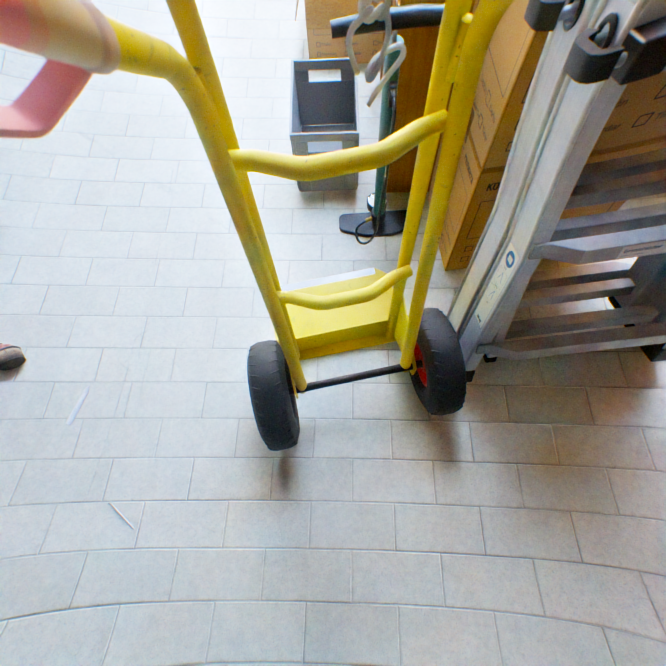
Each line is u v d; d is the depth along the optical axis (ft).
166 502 3.465
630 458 3.495
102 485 3.538
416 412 3.684
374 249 4.381
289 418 2.997
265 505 3.426
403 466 3.509
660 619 3.115
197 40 1.448
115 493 3.509
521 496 3.398
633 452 3.513
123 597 3.228
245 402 3.770
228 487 3.491
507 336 3.335
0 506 3.518
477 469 3.485
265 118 5.166
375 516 3.367
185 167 4.895
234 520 3.392
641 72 1.762
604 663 3.024
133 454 3.626
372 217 4.392
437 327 3.071
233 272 4.322
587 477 3.444
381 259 4.330
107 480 3.551
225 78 5.444
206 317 4.125
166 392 3.833
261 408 2.924
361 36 5.225
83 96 5.332
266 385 2.932
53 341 4.070
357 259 4.340
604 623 3.094
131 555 3.328
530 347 3.186
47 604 3.248
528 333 3.333
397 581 3.193
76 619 3.200
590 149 2.089
